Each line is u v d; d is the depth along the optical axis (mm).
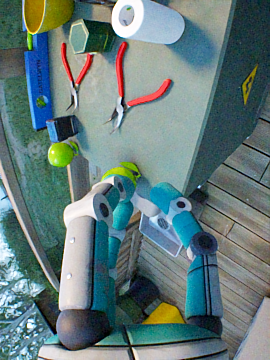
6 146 449
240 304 1323
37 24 286
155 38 180
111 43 259
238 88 309
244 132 575
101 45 250
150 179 339
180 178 295
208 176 436
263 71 423
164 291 2019
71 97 381
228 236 1163
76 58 328
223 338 1683
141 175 350
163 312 1985
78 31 227
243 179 952
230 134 420
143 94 272
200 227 107
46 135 3580
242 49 239
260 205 939
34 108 430
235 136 480
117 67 270
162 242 1316
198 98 222
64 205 4441
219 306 74
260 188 905
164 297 2089
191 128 247
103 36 238
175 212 115
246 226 1047
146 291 2023
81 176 782
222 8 152
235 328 1484
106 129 360
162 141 288
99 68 303
